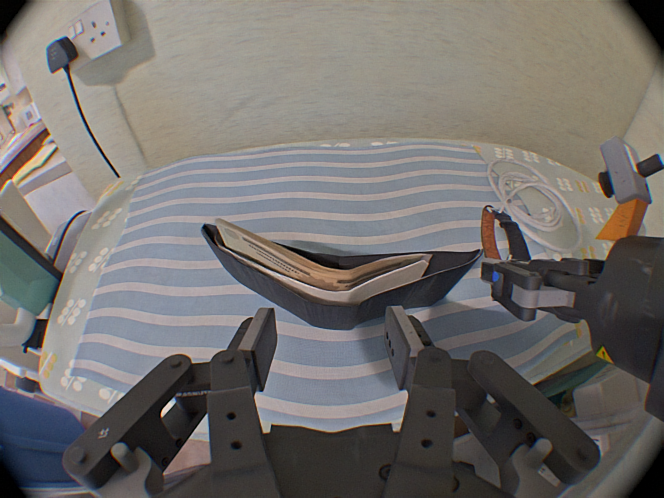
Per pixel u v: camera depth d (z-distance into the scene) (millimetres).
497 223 259
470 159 332
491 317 195
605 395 333
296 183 298
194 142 400
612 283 69
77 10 130
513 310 118
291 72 328
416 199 280
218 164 329
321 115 397
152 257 240
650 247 52
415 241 246
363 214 267
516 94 351
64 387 144
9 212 237
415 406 52
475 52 295
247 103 360
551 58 268
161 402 56
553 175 328
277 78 333
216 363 75
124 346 181
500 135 436
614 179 73
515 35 252
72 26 134
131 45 225
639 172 61
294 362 182
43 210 484
